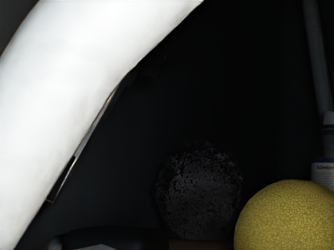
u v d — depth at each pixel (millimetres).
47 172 208
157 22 202
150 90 1191
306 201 433
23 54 203
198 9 505
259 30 2369
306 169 2882
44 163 206
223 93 1797
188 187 921
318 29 1323
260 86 2418
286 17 2938
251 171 2266
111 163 1015
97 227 400
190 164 921
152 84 1201
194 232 941
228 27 1843
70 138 208
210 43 1636
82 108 205
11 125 201
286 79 2922
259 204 443
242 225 446
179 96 1376
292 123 2906
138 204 1141
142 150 1155
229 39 1860
